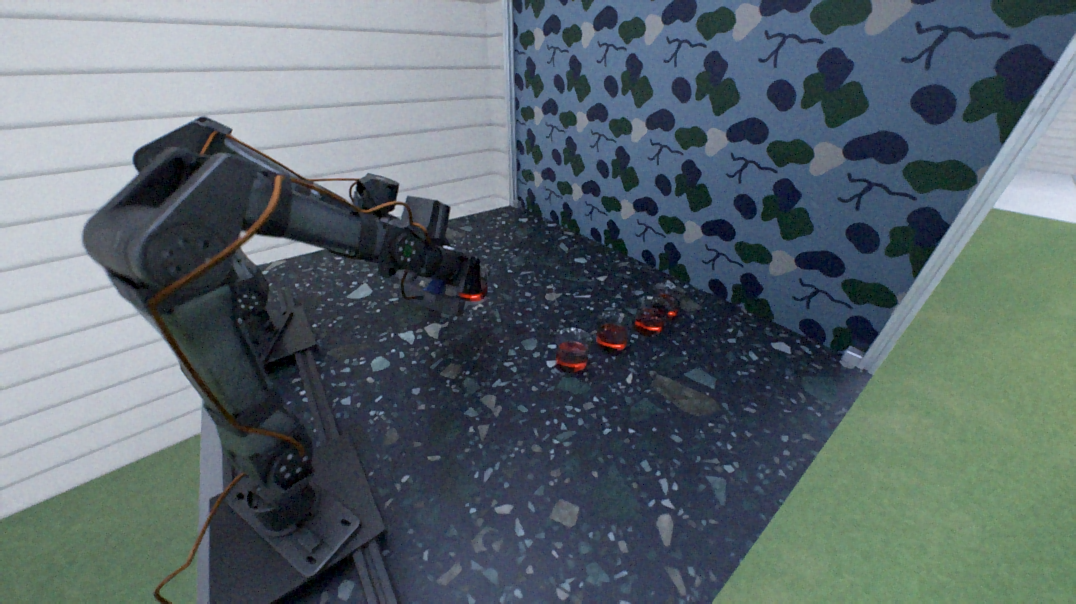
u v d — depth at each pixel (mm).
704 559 462
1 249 946
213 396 321
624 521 502
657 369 756
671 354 795
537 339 839
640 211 1111
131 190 289
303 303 966
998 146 535
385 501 525
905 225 647
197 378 305
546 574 449
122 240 256
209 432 626
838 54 643
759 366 763
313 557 425
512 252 1232
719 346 818
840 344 794
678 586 438
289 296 940
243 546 441
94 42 904
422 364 768
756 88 762
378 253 473
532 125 1384
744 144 817
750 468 568
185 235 272
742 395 695
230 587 406
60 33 866
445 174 1674
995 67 514
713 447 600
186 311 294
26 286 1002
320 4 1151
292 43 1148
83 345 1130
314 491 484
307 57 1186
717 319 905
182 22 984
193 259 280
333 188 1401
